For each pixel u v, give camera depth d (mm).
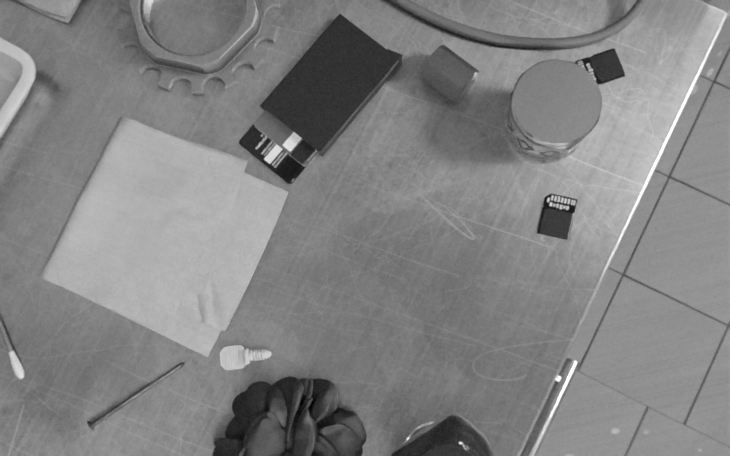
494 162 632
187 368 620
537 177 629
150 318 624
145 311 625
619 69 636
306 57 642
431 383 609
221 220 632
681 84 634
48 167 649
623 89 636
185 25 661
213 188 635
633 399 1473
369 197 633
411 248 625
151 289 626
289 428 578
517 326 612
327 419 596
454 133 637
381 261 625
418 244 625
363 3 657
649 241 1514
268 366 617
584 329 1495
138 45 654
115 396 619
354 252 627
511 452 599
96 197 634
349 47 642
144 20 644
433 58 619
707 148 1535
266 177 639
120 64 659
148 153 639
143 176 639
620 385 1477
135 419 616
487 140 635
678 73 636
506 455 599
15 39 667
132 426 615
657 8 644
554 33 645
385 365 613
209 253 629
